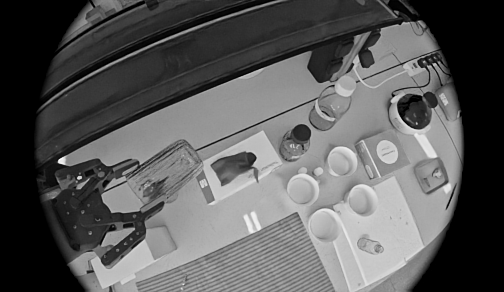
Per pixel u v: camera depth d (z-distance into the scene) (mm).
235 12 382
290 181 596
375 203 564
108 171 234
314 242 584
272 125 710
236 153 591
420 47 820
